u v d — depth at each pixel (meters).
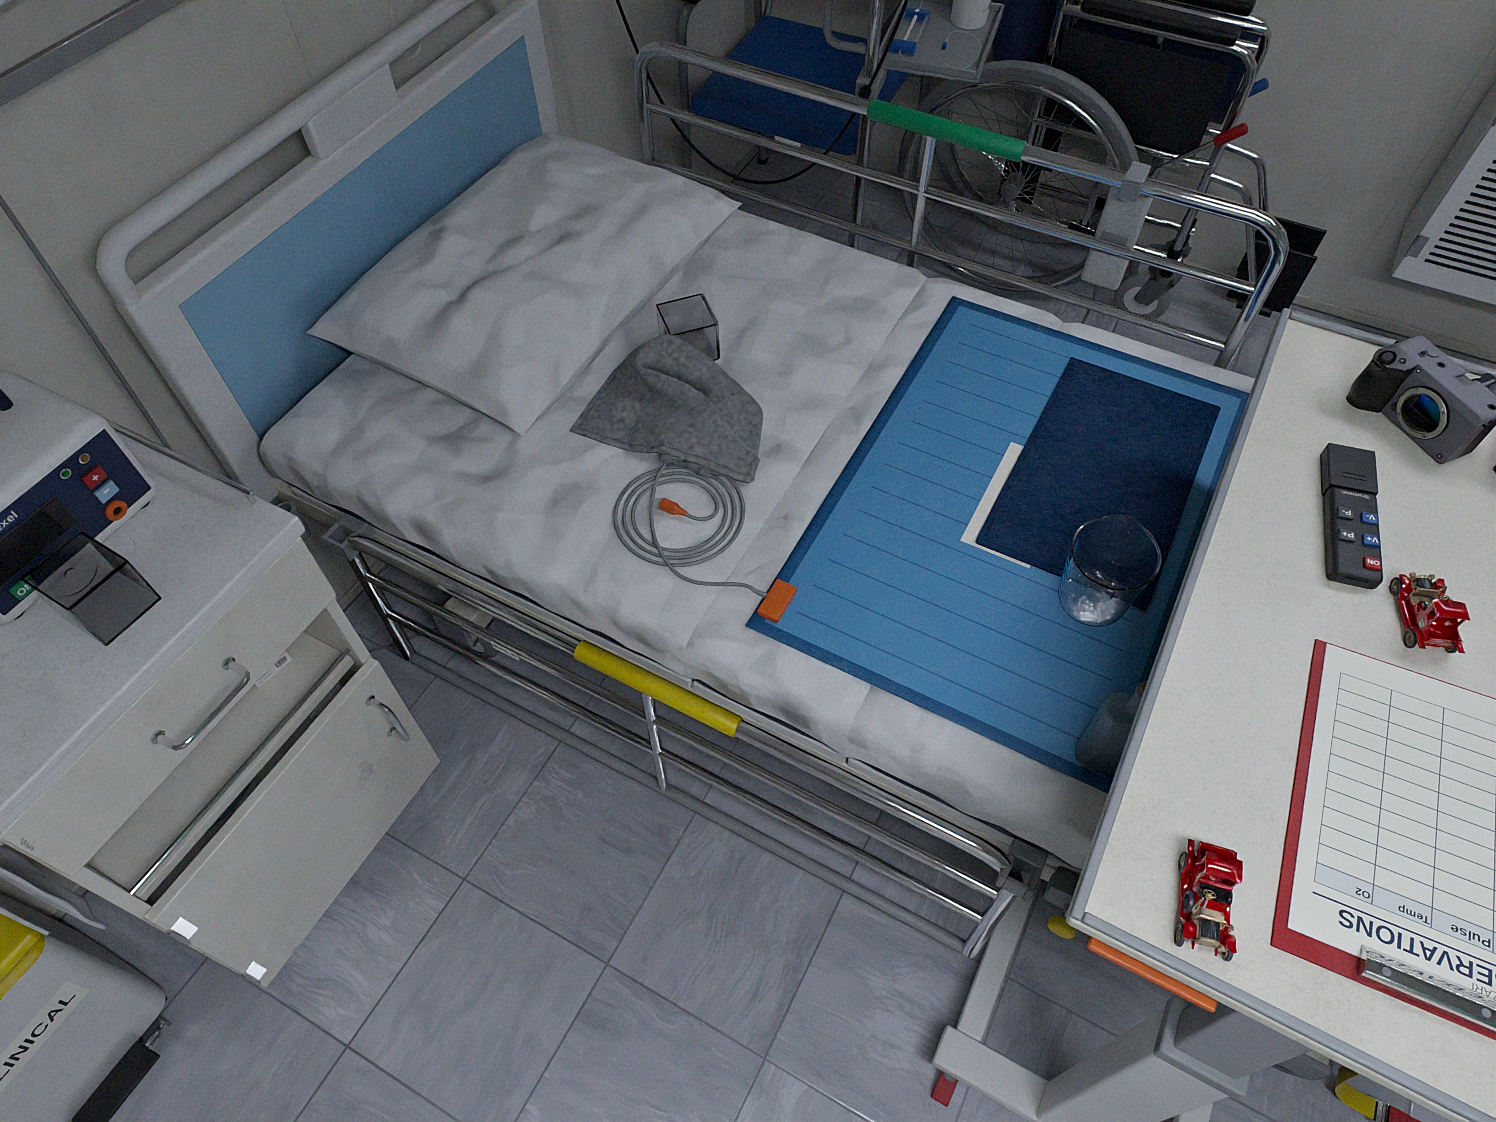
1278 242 1.461
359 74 1.504
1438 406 1.117
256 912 1.506
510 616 1.450
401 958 1.728
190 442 1.621
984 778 1.219
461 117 1.723
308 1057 1.642
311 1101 1.607
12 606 1.129
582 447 1.520
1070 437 1.516
